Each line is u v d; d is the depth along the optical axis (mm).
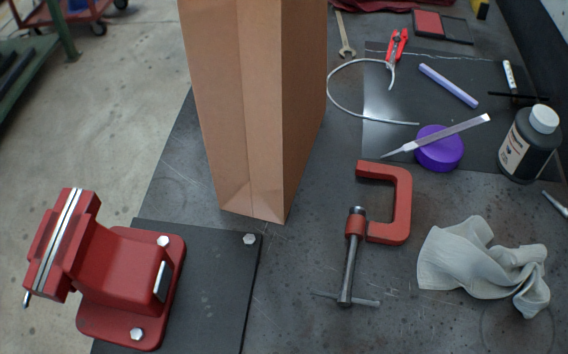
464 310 518
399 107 736
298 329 510
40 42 2087
